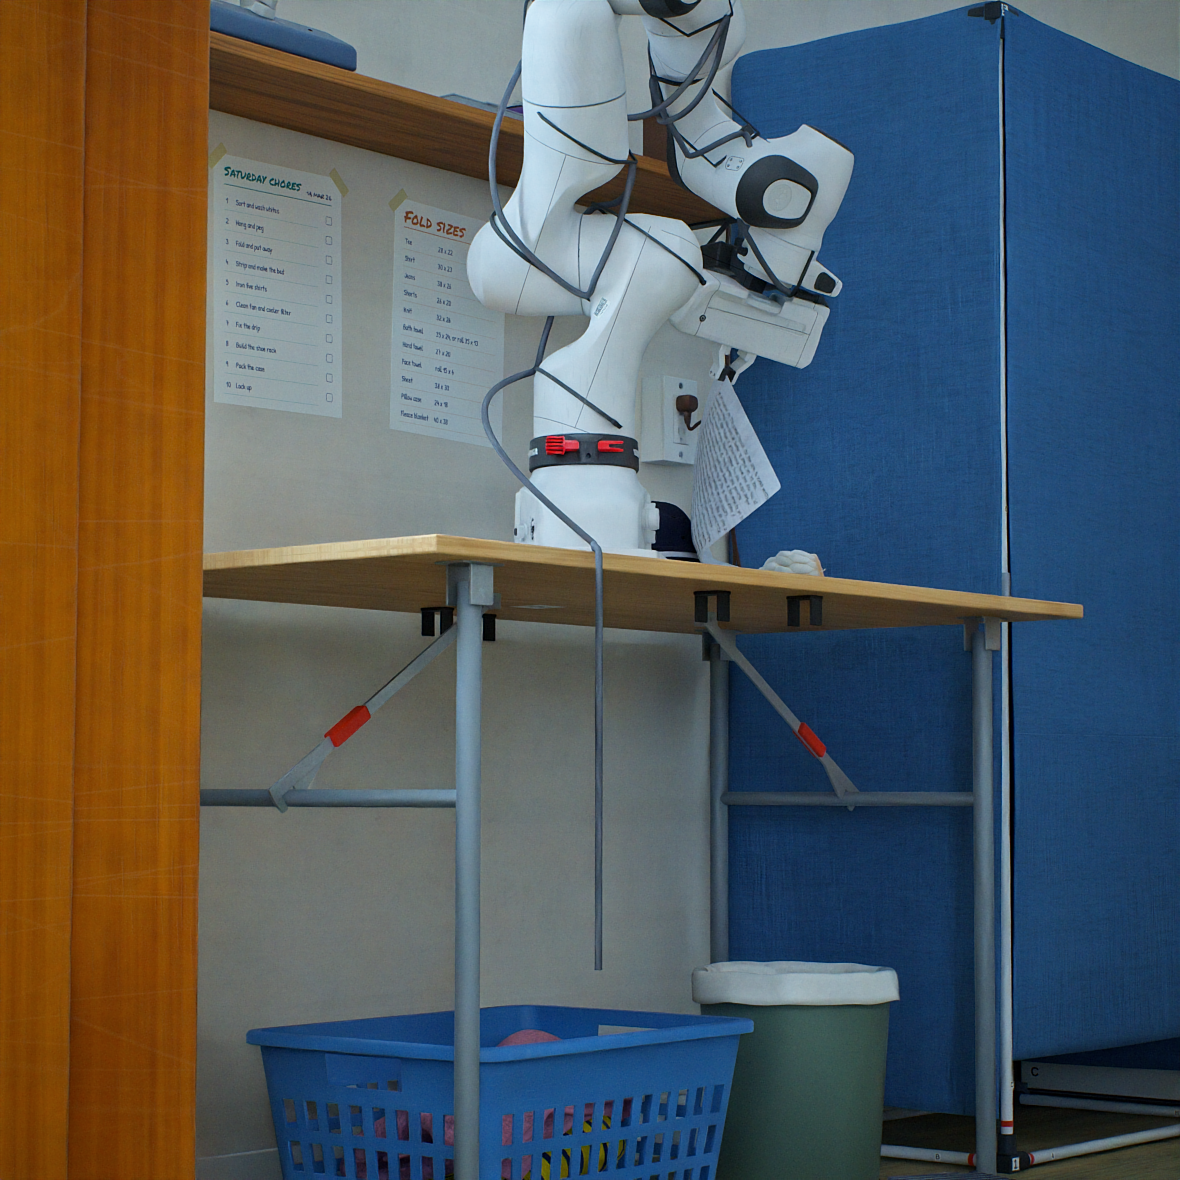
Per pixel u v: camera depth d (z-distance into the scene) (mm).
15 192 515
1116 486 3836
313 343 3285
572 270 2892
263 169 3235
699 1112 3106
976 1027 3376
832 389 3791
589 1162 2873
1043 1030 3618
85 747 537
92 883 537
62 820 517
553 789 3587
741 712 3847
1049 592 3685
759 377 3871
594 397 2880
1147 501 3902
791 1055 3188
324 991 3250
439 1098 2758
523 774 3543
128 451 549
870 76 3785
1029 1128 4030
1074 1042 3672
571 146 2828
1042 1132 3982
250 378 3203
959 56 3683
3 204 513
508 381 2894
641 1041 2903
